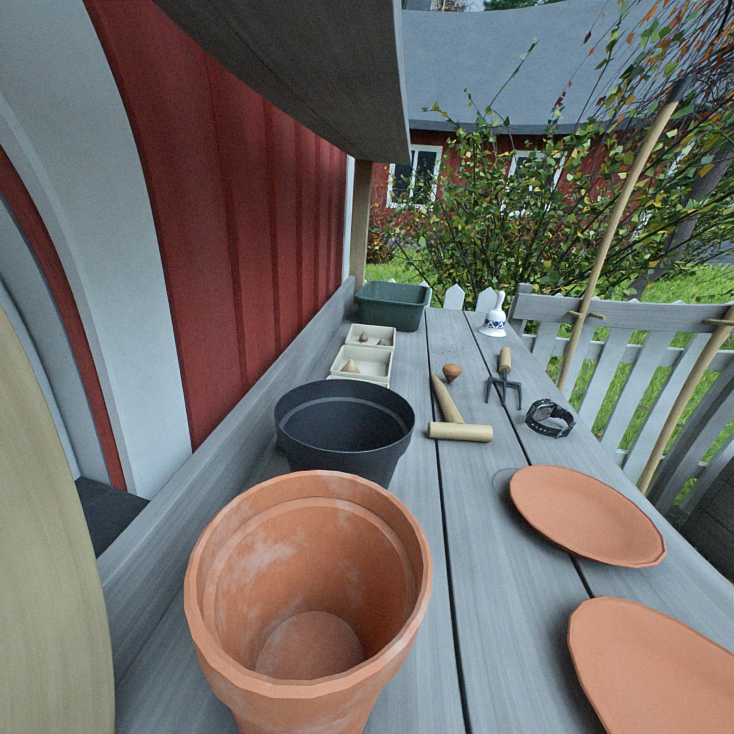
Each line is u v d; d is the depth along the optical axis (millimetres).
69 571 201
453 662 330
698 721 334
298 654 318
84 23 301
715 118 3817
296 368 676
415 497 497
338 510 320
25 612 187
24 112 259
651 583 422
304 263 870
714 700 347
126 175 321
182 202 393
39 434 171
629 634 364
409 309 1069
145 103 341
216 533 264
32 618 191
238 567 284
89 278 293
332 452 344
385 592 296
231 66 375
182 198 393
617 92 2145
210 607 240
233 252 533
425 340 1057
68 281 294
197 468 372
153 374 378
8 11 264
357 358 876
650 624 367
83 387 320
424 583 234
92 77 299
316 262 1015
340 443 503
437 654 333
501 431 658
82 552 205
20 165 263
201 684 309
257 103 578
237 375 607
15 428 162
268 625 325
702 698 346
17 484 168
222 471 421
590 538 455
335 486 319
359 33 269
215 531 262
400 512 288
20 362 160
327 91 406
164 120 362
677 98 1140
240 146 505
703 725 333
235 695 191
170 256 383
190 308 428
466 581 395
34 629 194
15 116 255
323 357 895
